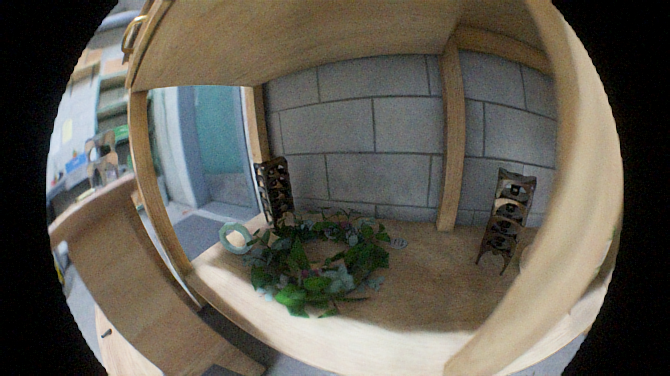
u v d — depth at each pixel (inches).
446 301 12.02
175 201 64.10
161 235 13.66
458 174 18.79
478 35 11.25
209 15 5.06
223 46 9.64
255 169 24.82
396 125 22.46
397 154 23.85
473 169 20.14
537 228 16.08
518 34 6.80
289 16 8.08
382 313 12.46
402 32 10.76
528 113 13.21
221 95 39.07
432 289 13.71
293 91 25.88
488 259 14.95
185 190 54.31
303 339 10.69
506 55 10.51
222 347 7.77
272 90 27.08
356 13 8.37
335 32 11.36
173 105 41.75
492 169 18.84
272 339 10.51
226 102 39.21
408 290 14.27
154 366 2.71
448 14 6.35
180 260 15.77
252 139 28.57
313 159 29.04
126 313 2.72
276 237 24.76
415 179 24.08
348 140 25.77
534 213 16.87
